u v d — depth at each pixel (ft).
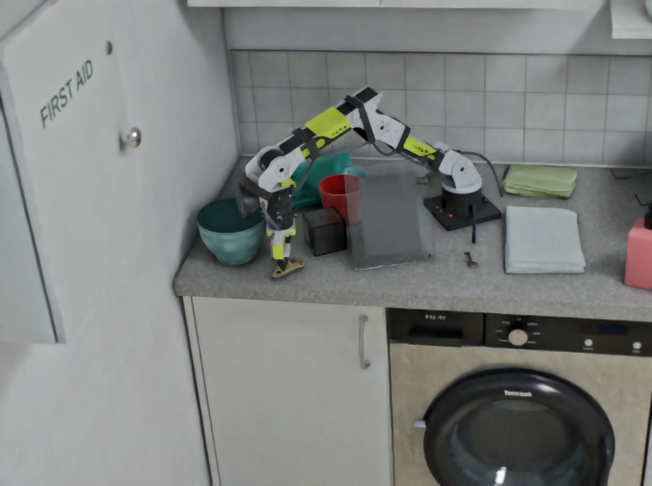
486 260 8.290
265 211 7.829
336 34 9.232
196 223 8.889
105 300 7.110
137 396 7.760
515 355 8.389
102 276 5.757
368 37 9.196
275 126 9.761
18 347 5.947
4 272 5.208
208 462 9.522
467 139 9.498
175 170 8.327
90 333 6.897
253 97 9.648
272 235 8.096
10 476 5.919
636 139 9.220
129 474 7.673
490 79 9.170
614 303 7.733
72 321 5.413
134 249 7.572
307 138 7.838
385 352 8.505
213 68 9.132
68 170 5.285
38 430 6.232
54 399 6.423
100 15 5.563
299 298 8.179
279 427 9.071
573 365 8.343
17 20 4.861
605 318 7.798
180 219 8.496
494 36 8.997
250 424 9.111
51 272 5.163
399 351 8.564
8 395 5.857
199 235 8.843
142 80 7.563
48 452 6.374
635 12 8.310
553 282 7.995
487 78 9.170
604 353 8.222
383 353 8.477
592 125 9.224
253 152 9.940
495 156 9.536
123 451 7.542
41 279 5.205
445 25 9.022
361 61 9.289
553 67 9.016
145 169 7.705
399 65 9.248
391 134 8.125
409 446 9.062
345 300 8.114
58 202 5.193
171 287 8.365
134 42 7.383
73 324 5.427
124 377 7.499
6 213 5.021
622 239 8.425
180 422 8.724
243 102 9.691
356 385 8.692
